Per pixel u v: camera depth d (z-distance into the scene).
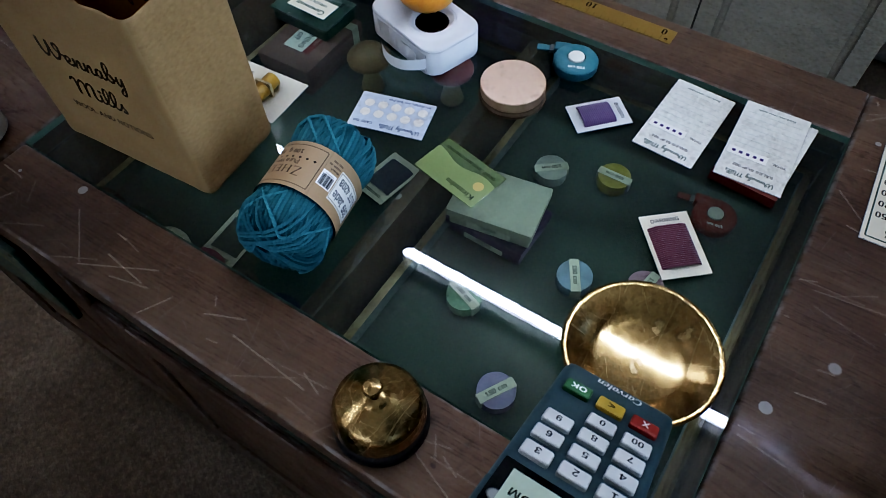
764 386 0.583
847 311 0.621
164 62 0.579
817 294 0.632
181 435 1.514
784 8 1.746
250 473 1.464
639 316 0.617
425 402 0.554
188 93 0.621
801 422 0.565
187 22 0.585
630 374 0.588
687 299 0.606
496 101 0.750
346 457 0.558
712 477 0.543
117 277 0.659
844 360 0.595
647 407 0.481
